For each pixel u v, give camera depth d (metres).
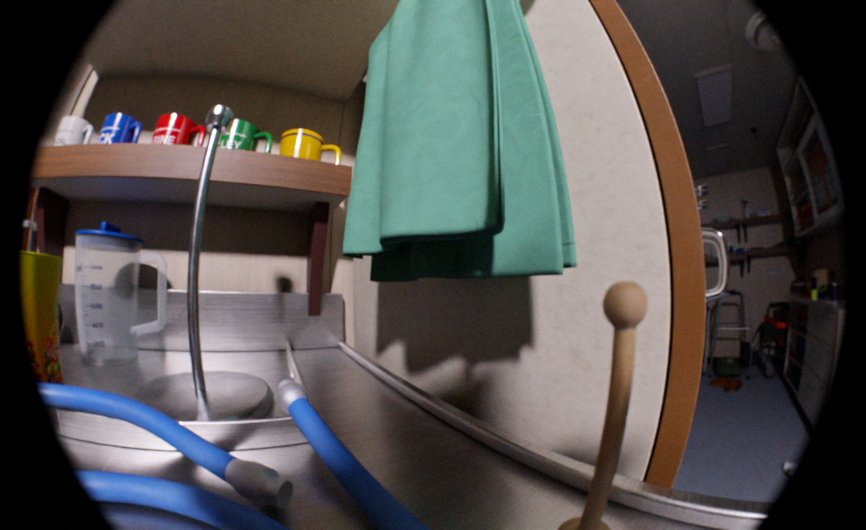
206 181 0.186
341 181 0.377
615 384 0.054
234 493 0.083
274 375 0.279
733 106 0.921
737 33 0.432
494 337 0.206
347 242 0.222
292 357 0.295
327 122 0.496
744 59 0.541
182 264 0.330
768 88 0.586
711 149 1.496
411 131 0.146
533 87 0.124
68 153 0.117
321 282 0.433
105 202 0.232
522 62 0.128
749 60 0.522
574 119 0.149
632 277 0.122
